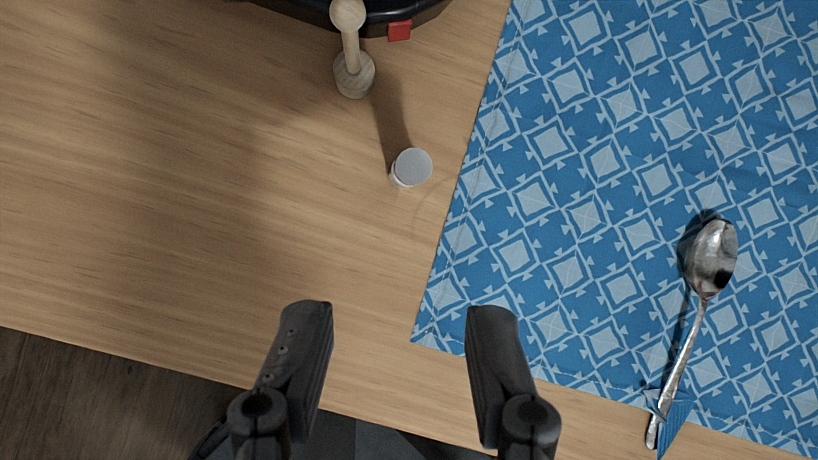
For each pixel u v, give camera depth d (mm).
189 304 278
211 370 282
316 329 130
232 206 277
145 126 271
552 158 289
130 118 270
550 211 290
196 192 275
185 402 1174
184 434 1178
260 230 279
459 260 288
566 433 301
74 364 1148
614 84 289
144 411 1167
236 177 276
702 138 296
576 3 284
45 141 267
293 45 274
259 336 283
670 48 290
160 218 274
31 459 1154
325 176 280
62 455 1159
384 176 283
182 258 276
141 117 270
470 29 281
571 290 295
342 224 282
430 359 292
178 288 277
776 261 304
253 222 278
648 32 288
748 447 311
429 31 280
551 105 287
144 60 268
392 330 289
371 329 288
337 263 284
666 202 296
